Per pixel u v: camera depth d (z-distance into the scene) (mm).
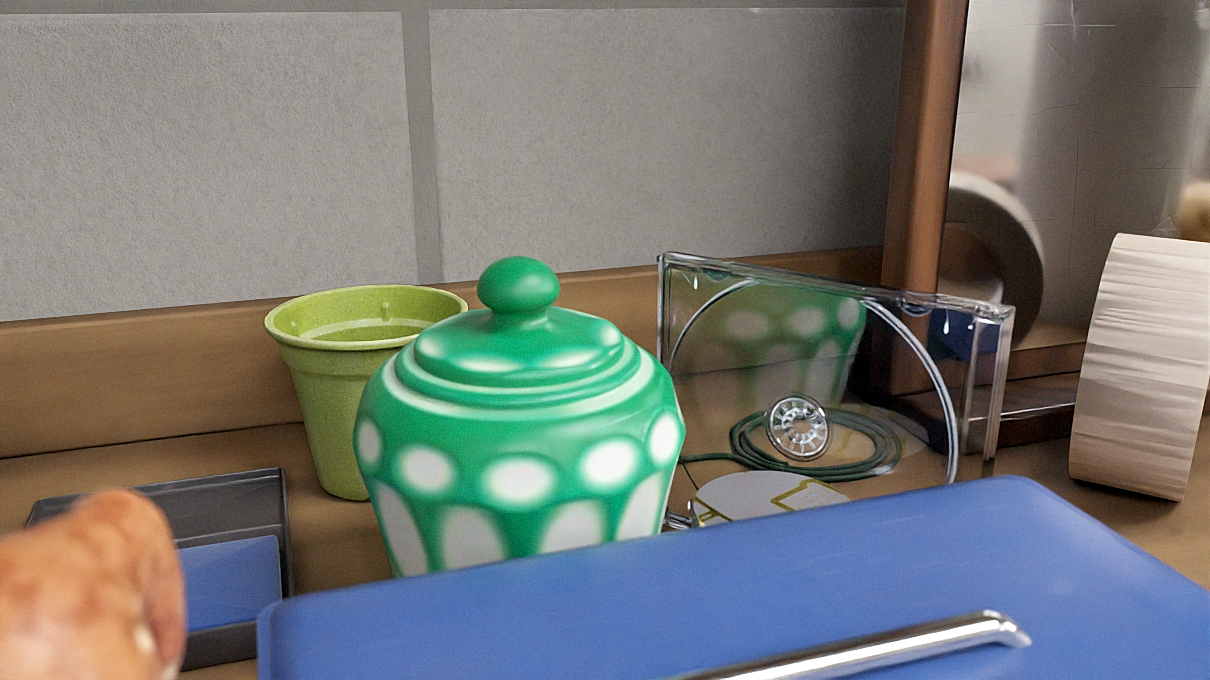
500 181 589
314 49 535
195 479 492
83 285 536
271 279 565
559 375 334
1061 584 273
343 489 486
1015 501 316
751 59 614
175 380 546
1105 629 254
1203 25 541
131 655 149
